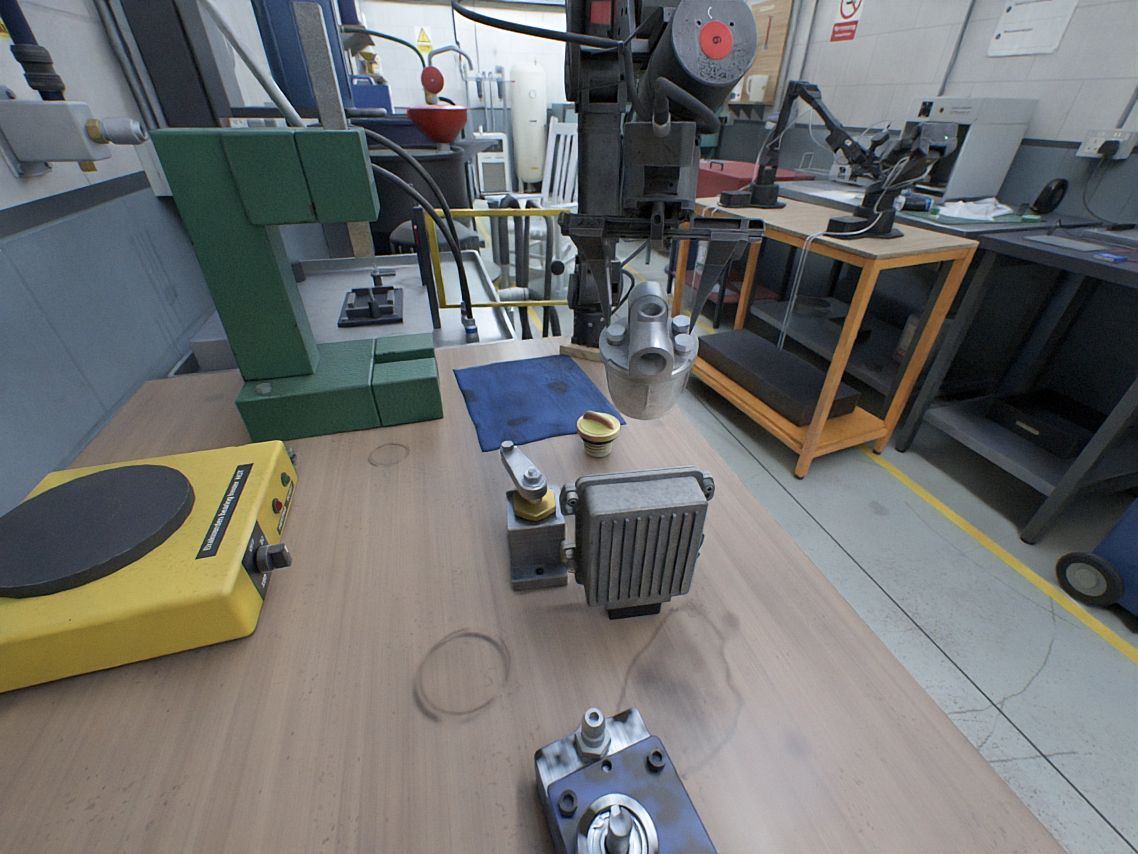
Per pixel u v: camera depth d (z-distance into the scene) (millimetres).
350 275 1328
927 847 283
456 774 310
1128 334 1838
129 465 461
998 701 1237
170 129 468
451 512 506
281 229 1558
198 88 810
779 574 445
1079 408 1891
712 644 387
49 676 339
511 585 431
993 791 306
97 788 301
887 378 2220
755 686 359
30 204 576
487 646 383
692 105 282
